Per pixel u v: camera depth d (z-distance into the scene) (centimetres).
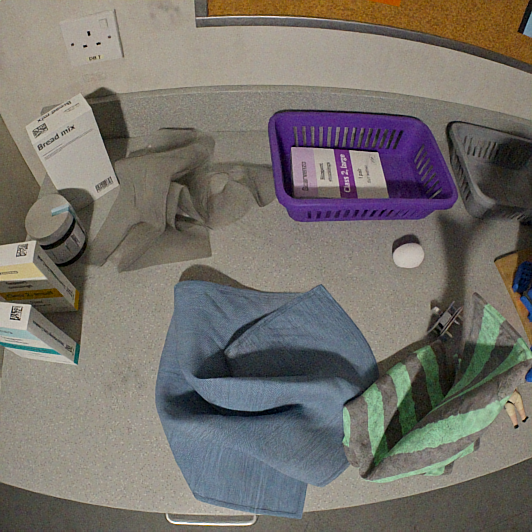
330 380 42.1
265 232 55.8
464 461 41.7
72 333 47.8
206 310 46.9
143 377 45.9
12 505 104.6
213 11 44.2
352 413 40.6
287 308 50.6
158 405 40.9
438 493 117.1
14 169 63.0
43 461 39.5
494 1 38.6
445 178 53.5
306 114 57.0
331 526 112.5
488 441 42.8
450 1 40.6
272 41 50.6
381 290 52.5
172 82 56.3
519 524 106.7
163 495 39.3
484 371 33.7
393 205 50.3
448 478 40.8
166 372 44.2
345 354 48.2
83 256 53.0
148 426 43.2
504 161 66.5
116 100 55.9
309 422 43.4
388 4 42.8
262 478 40.9
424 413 43.6
